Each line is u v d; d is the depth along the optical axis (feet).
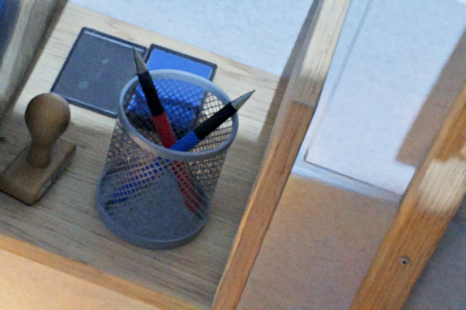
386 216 3.590
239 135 3.165
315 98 2.313
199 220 2.842
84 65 3.231
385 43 3.216
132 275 2.769
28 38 3.024
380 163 3.474
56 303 4.303
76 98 3.135
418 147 3.398
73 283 4.208
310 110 2.304
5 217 2.819
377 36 3.209
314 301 3.904
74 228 2.835
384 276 3.570
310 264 3.806
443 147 3.215
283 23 3.272
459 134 3.174
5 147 2.976
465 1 3.075
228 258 2.731
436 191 3.315
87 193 2.920
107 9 3.418
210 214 2.948
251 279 3.928
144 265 2.796
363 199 3.575
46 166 2.879
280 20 3.269
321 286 3.852
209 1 3.298
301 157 3.568
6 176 2.834
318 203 3.637
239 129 3.181
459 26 3.119
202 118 2.872
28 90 3.134
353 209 3.611
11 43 2.787
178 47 3.370
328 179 3.584
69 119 2.784
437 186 3.303
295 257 3.807
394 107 3.337
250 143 3.151
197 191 2.876
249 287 3.954
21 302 4.357
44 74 3.188
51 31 3.315
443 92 3.259
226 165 3.077
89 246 2.805
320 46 2.428
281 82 3.347
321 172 3.582
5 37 2.681
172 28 3.392
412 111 3.328
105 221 2.848
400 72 3.259
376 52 3.241
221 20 3.326
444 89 3.252
